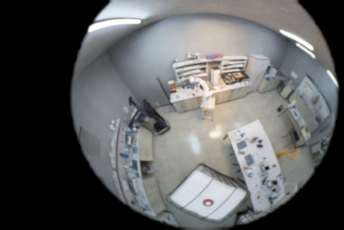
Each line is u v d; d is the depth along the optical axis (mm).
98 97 721
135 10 243
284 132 2017
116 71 1444
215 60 2371
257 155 1265
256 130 1694
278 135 2023
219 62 2458
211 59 2105
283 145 1684
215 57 2086
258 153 1292
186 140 2334
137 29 1003
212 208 361
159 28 1247
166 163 1765
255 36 1862
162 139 2320
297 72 2168
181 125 2698
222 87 2557
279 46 2188
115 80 1422
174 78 2480
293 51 1954
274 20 587
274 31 1626
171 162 1808
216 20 1420
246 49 2237
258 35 1829
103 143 530
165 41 1557
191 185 752
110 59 1074
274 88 3605
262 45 2152
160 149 2070
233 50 2208
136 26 787
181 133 2497
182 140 2332
